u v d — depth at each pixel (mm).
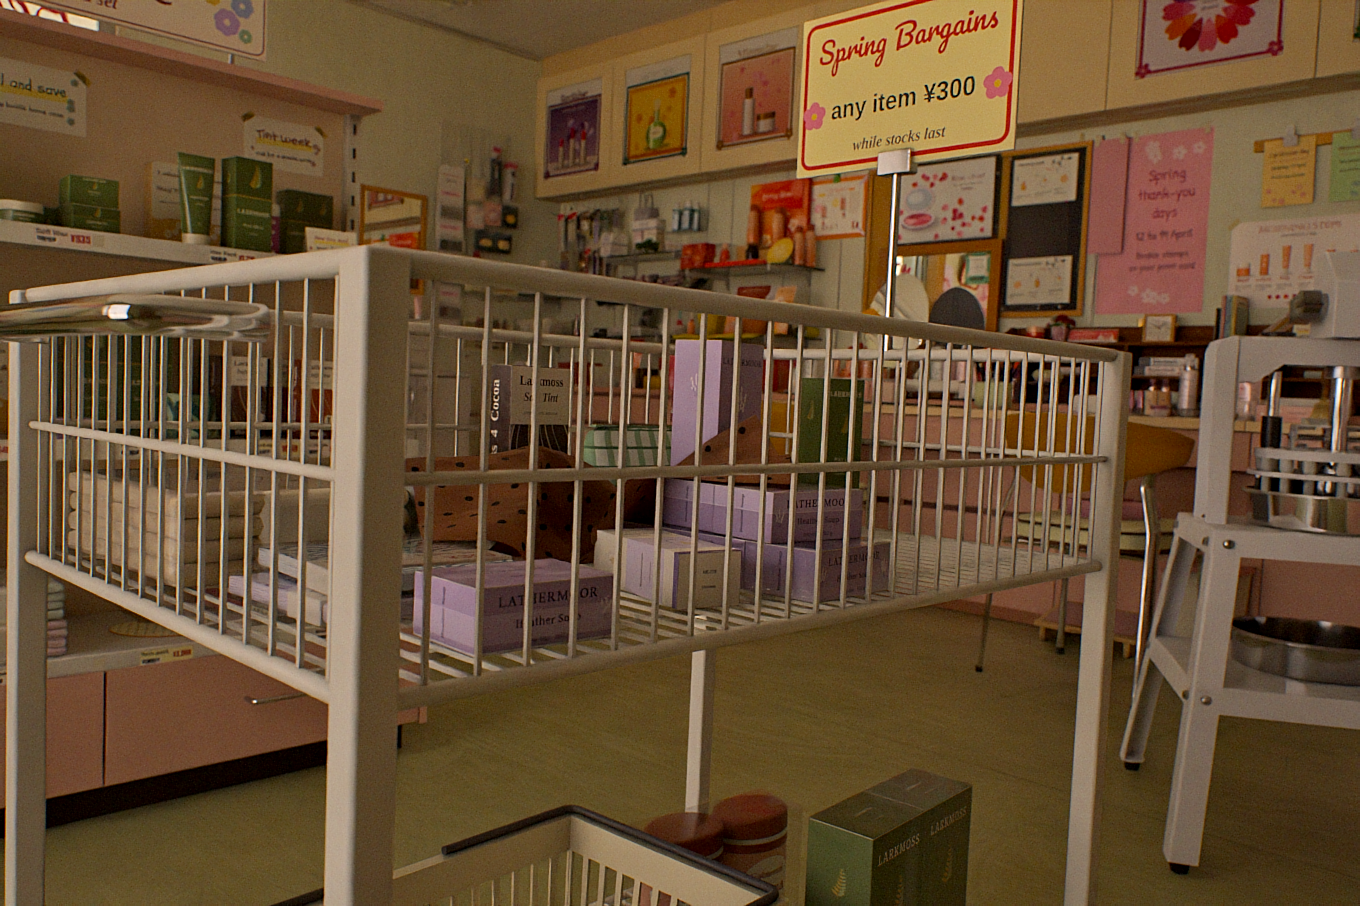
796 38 4598
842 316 665
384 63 5179
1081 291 3929
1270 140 3492
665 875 947
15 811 788
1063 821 1959
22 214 1747
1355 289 1784
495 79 5630
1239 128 3568
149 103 2050
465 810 1892
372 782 449
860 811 949
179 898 1531
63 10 1940
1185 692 1791
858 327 679
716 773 2131
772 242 4809
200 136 2120
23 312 538
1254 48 3351
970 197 4230
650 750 2252
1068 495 3619
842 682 2862
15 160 1901
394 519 448
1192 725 1766
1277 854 1852
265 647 1934
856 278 4621
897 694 2767
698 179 5156
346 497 442
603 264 5590
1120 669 3140
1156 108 3631
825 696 2720
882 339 704
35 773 795
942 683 2896
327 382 2077
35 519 783
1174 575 2129
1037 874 1731
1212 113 3626
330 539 472
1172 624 2163
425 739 2260
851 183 4627
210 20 2120
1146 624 2709
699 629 613
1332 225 3381
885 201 4518
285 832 1769
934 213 4343
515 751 2210
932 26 1087
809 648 3237
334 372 468
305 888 1577
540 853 999
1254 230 3538
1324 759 2384
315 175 2292
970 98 1058
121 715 1765
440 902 1552
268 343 2246
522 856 983
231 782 1955
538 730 2352
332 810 454
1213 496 1888
